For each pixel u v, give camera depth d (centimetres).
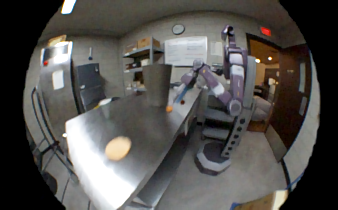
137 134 33.8
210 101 162.3
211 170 72.3
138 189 14.3
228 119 110.8
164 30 145.3
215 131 143.5
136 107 61.6
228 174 72.7
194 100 76.0
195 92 105.9
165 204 47.6
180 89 49.4
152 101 61.2
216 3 62.7
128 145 26.2
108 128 35.5
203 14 100.4
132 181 14.9
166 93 61.0
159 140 31.1
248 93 51.3
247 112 54.4
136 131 35.6
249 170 64.4
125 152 23.0
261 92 234.6
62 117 62.2
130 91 247.1
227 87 139.0
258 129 142.7
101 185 10.4
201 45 130.6
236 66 34.9
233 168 78.8
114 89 244.8
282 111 67.7
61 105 60.3
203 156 86.1
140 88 163.4
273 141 77.6
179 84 148.7
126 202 9.4
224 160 74.4
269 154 68.3
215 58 130.6
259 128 145.3
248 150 99.1
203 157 85.2
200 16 105.0
